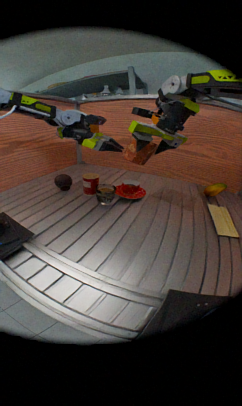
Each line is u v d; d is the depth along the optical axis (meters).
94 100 0.736
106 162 1.016
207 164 0.600
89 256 0.298
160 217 0.434
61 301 0.165
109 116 0.787
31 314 0.356
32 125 0.658
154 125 0.266
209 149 0.549
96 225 0.417
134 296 0.150
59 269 0.227
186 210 0.456
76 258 0.292
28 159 0.736
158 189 0.647
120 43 0.403
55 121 0.310
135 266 0.255
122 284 0.183
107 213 0.478
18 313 0.343
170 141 0.294
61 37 0.317
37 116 0.312
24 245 0.290
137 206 0.512
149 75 0.707
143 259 0.273
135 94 0.633
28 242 0.308
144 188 0.663
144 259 0.272
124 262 0.271
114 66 0.784
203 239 0.295
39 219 0.448
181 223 0.389
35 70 0.968
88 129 0.372
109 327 0.081
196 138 0.565
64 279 0.227
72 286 0.208
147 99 0.584
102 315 0.127
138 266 0.253
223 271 0.157
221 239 0.270
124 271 0.252
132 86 0.596
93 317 0.122
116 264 0.267
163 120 0.231
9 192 0.651
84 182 0.579
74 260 0.285
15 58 0.566
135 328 0.079
